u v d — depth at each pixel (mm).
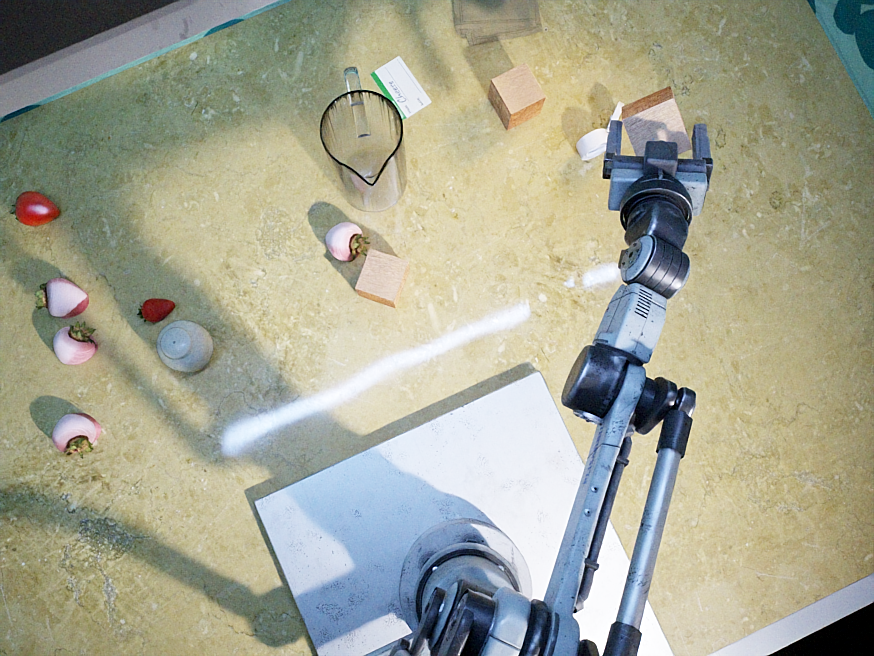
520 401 879
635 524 879
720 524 879
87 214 925
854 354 907
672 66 955
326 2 964
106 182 930
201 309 910
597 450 529
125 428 890
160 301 884
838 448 892
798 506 883
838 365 905
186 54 953
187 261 918
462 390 899
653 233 578
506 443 873
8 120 940
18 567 868
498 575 698
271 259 919
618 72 953
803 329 911
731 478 887
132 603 864
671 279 559
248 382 898
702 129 676
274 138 939
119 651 857
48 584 866
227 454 887
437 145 939
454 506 863
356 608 847
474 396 898
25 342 903
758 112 947
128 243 920
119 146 937
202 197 928
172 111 943
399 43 957
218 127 941
